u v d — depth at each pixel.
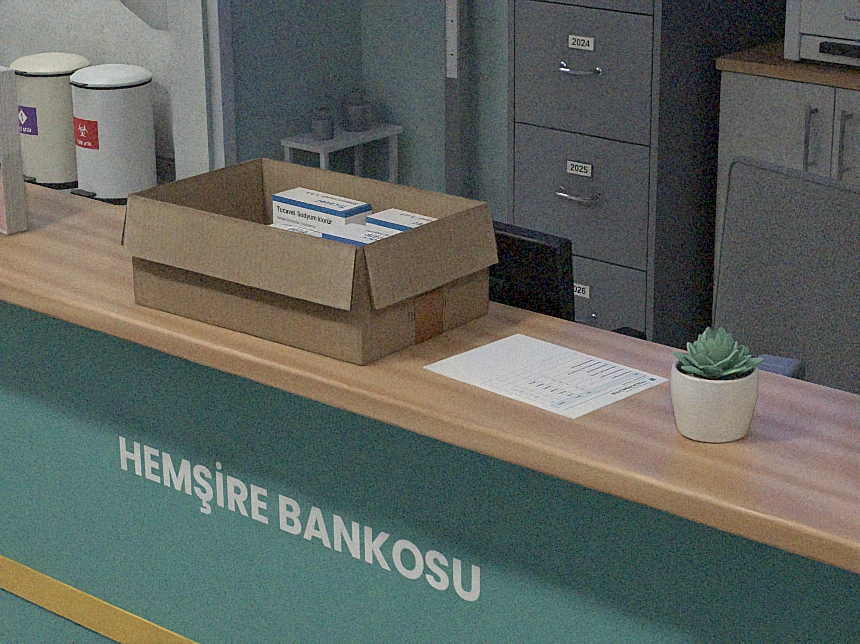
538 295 2.353
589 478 1.850
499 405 1.982
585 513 2.020
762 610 1.901
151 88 6.877
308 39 6.116
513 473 2.073
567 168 5.024
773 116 4.815
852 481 1.793
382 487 2.211
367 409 2.027
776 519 1.722
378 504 2.222
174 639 2.534
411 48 6.168
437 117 6.168
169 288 2.254
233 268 2.159
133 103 6.788
